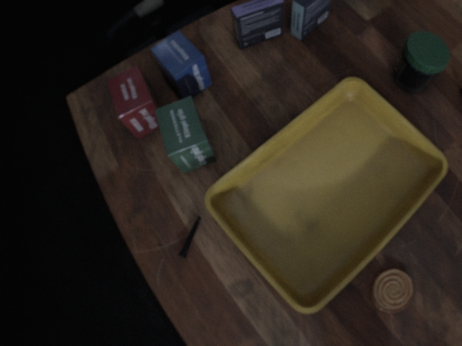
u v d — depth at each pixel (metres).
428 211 0.399
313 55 0.504
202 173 0.414
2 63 1.497
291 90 0.474
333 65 0.497
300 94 0.472
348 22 0.539
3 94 1.403
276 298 0.348
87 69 1.481
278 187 0.407
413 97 0.477
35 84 1.435
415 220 0.394
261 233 0.381
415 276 0.361
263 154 0.401
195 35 0.516
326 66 0.495
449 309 0.341
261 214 0.391
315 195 0.404
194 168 0.413
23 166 1.234
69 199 1.186
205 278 0.355
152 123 0.420
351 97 0.466
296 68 0.492
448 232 0.386
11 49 1.544
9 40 1.577
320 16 0.514
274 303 0.346
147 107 0.387
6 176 1.204
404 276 0.356
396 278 0.356
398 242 0.381
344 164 0.424
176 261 0.362
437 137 0.448
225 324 0.332
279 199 0.400
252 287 0.353
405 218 0.361
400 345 0.322
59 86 1.432
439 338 0.324
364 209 0.397
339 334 0.330
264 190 0.405
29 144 1.285
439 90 0.484
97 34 1.586
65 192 1.198
